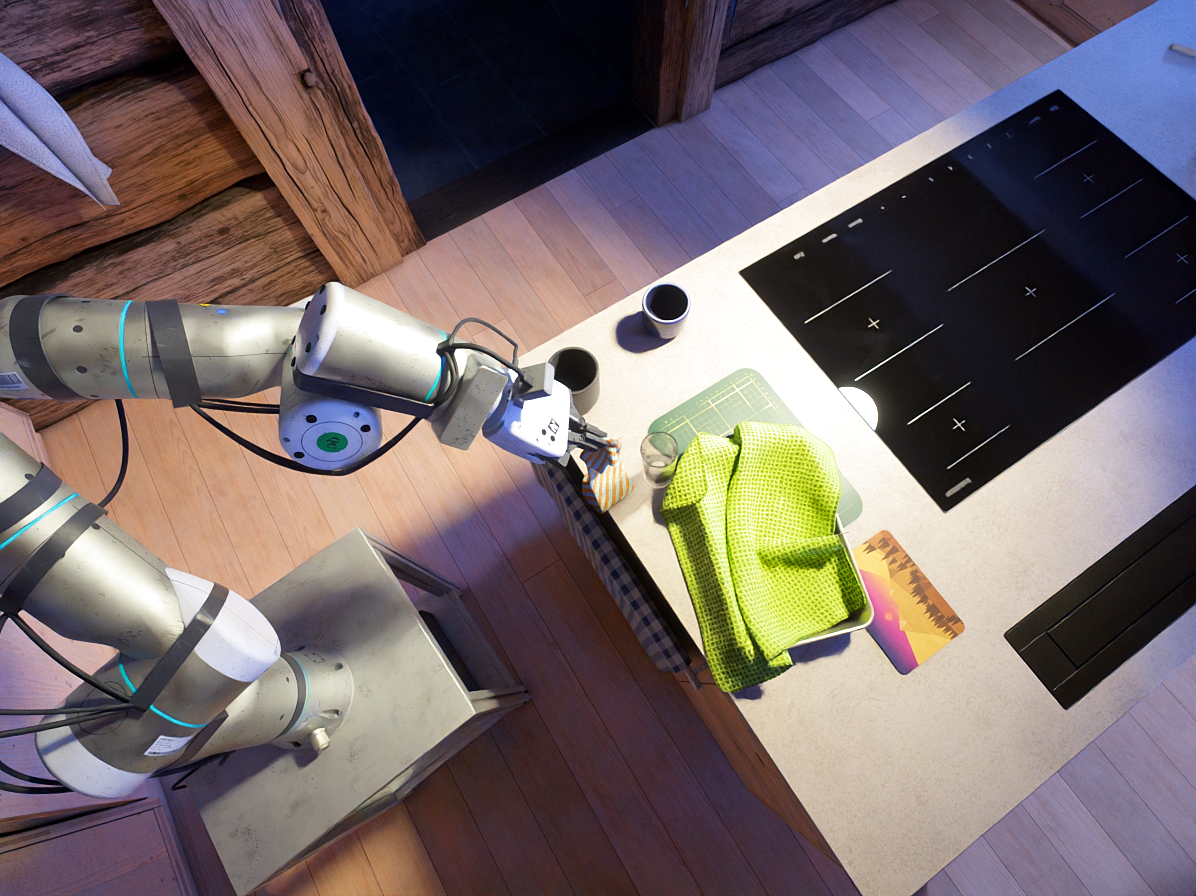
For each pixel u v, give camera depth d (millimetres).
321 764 970
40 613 585
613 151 2379
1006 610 891
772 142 2389
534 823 1599
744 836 1586
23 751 1197
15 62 1259
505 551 1845
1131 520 936
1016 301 1070
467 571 1826
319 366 571
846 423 994
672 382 1022
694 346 1045
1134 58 1270
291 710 851
